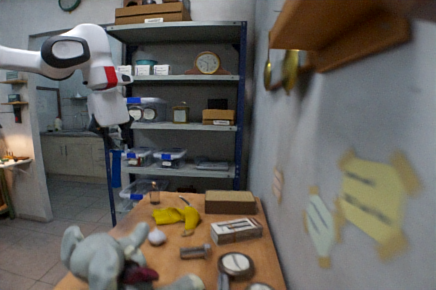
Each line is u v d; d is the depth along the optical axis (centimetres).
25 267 143.3
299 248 43.4
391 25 16.3
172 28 136.9
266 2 99.4
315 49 33.7
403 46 16.7
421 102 15.2
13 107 188.1
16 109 186.3
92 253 31.2
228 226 65.6
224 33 145.6
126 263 37.1
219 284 44.0
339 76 29.8
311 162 40.5
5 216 216.0
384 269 17.9
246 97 170.8
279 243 60.5
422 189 14.9
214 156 183.2
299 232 44.4
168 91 174.5
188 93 173.6
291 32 27.0
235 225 66.3
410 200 16.1
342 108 29.1
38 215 213.2
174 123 147.6
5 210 203.1
